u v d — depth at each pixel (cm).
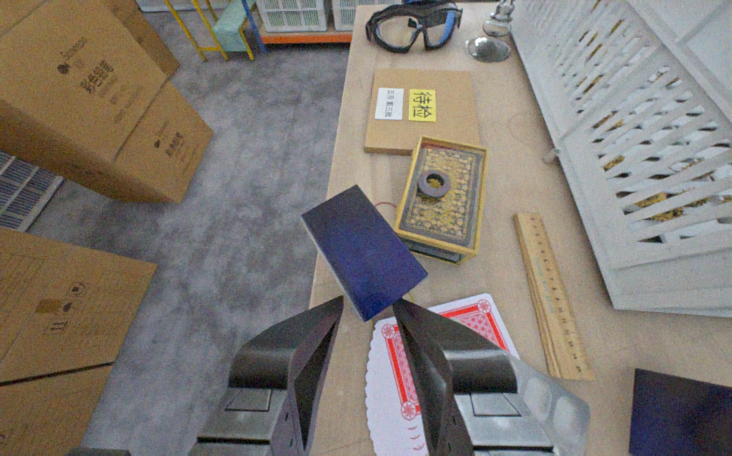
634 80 19.2
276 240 111.5
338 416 18.1
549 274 20.9
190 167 128.7
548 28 29.0
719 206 14.0
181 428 82.2
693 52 15.5
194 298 101.7
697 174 15.1
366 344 20.1
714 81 14.2
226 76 170.0
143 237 116.1
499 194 25.7
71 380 78.6
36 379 70.8
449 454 6.2
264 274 104.6
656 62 17.7
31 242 67.6
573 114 25.3
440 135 28.3
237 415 5.4
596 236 21.6
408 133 28.7
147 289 104.5
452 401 5.9
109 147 88.0
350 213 11.6
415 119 29.5
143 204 124.7
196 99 160.5
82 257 80.2
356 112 32.4
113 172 96.1
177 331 96.2
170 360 91.7
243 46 166.2
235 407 5.6
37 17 66.9
